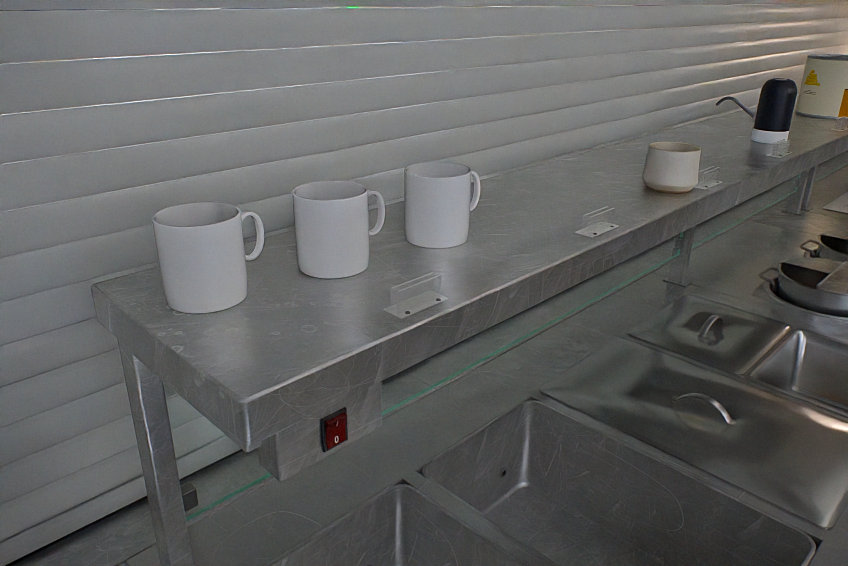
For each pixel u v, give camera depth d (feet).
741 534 3.436
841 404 5.017
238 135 3.173
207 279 2.128
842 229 7.415
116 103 2.759
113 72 2.696
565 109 5.045
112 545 3.098
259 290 2.348
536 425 4.281
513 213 3.201
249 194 3.301
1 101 2.452
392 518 3.548
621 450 3.847
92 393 3.029
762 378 4.697
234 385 1.776
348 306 2.232
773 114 4.710
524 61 4.536
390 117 3.814
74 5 2.537
